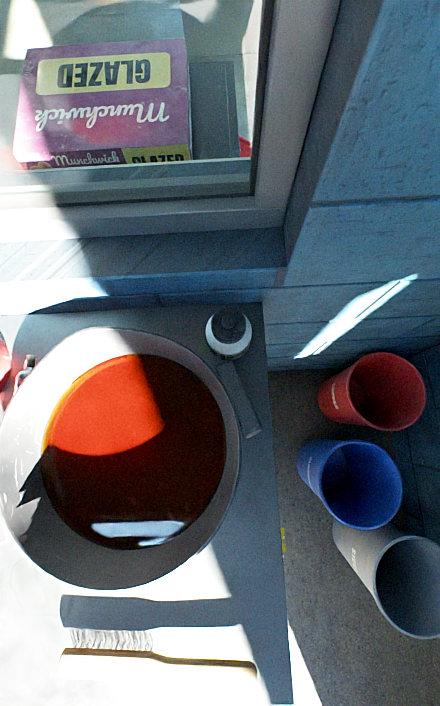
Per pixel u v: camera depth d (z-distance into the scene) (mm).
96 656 422
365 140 245
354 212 332
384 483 1003
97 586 386
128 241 468
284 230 459
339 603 1213
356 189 298
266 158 342
